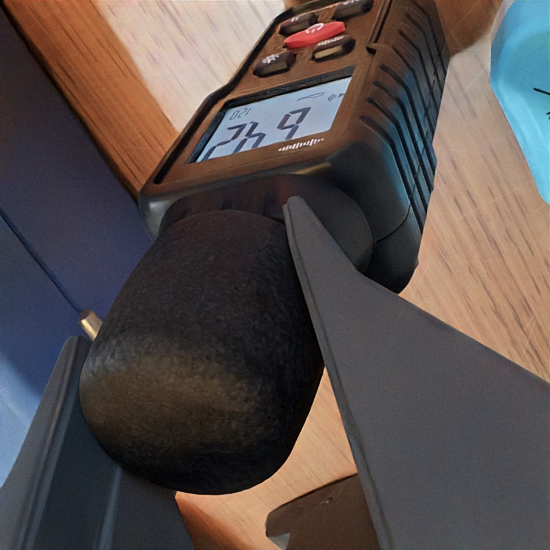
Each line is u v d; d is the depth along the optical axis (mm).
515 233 253
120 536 118
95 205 258
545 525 60
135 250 270
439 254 265
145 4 236
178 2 233
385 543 68
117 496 122
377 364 85
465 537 64
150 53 245
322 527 332
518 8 192
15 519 105
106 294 253
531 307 269
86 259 249
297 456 346
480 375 75
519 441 67
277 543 358
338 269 103
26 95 243
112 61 250
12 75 240
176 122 258
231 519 388
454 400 75
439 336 82
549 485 63
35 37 251
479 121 233
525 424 68
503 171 241
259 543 394
